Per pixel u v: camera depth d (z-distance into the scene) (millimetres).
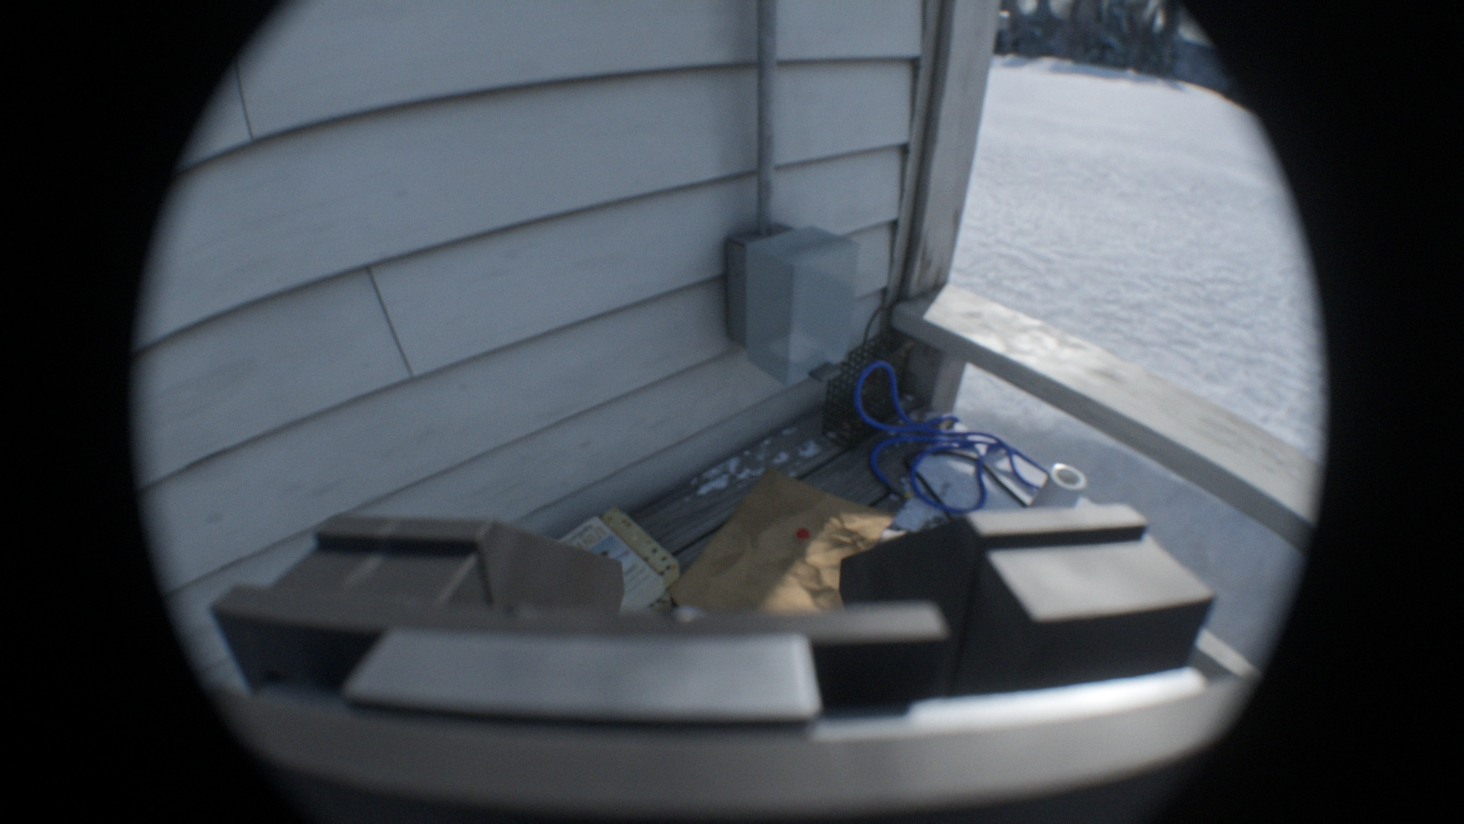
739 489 692
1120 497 1019
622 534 557
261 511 402
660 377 606
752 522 645
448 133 371
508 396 504
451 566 63
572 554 106
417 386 450
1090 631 54
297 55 284
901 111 642
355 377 406
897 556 100
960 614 71
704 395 673
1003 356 684
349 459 434
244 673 50
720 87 488
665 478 703
